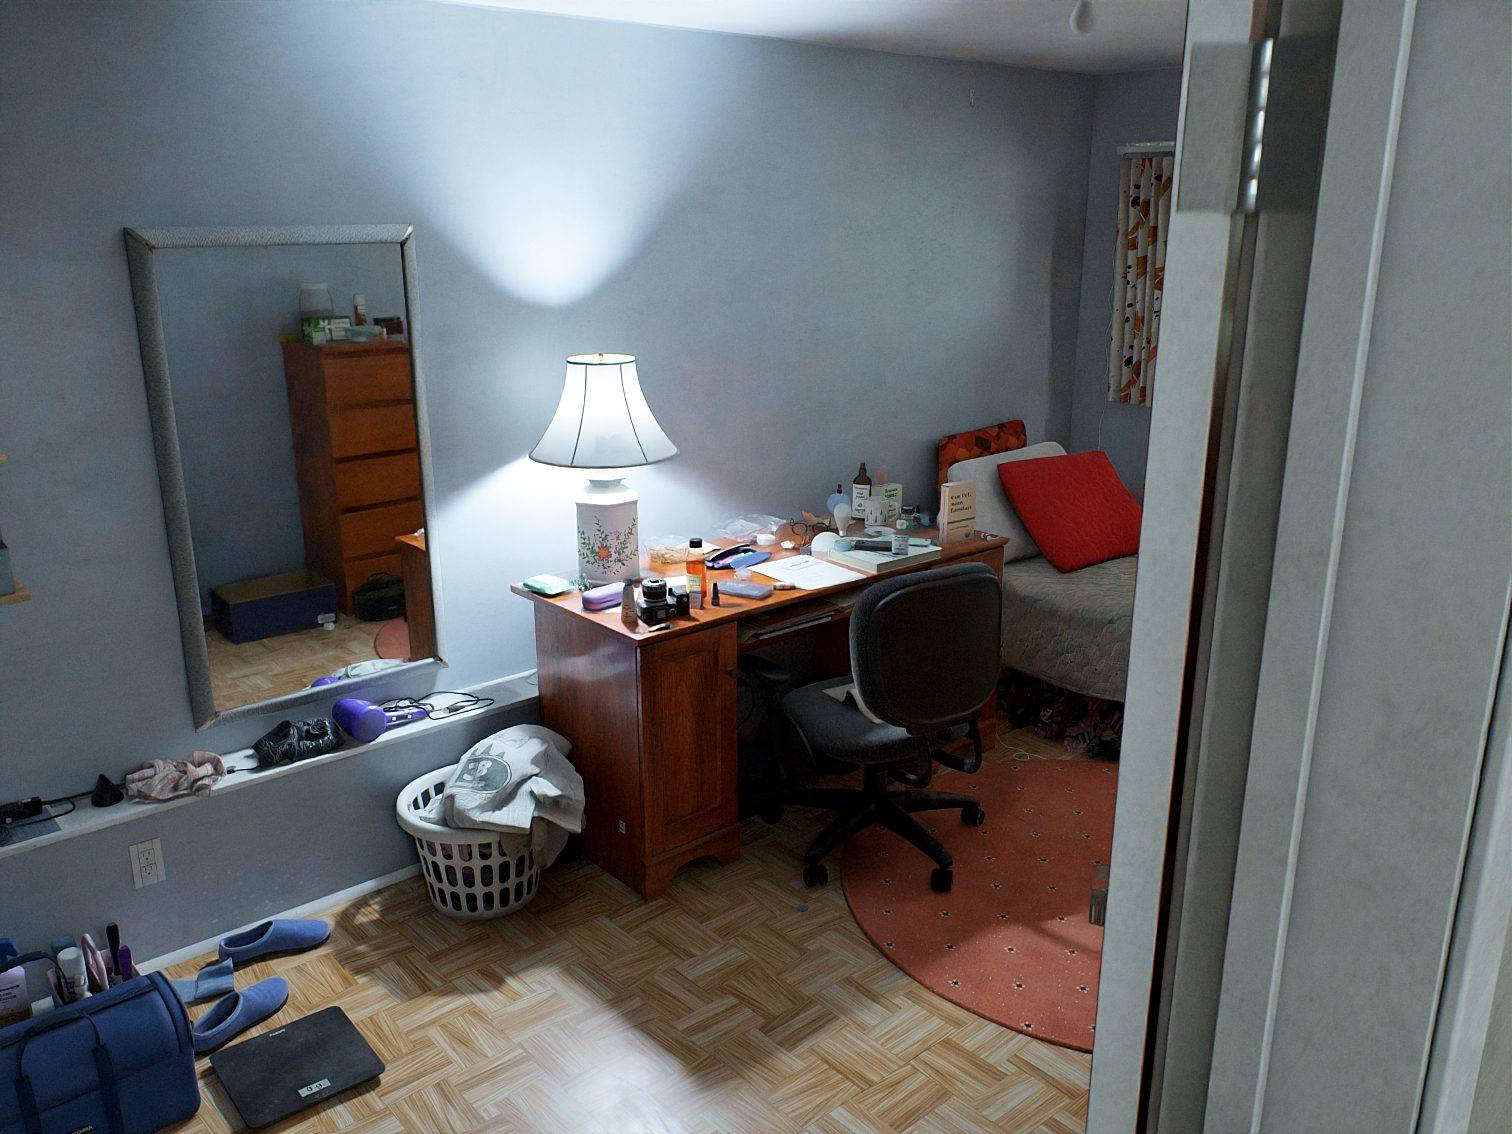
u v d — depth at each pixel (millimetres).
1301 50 660
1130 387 5016
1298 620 710
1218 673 768
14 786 2885
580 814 3199
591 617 3251
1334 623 706
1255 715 742
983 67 4501
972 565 3202
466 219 3316
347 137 3064
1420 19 615
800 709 3461
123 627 2967
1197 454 750
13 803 2849
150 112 2768
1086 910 3238
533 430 3593
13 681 2835
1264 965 769
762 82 3863
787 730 3381
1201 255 720
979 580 3180
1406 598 673
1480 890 678
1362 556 687
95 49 2673
